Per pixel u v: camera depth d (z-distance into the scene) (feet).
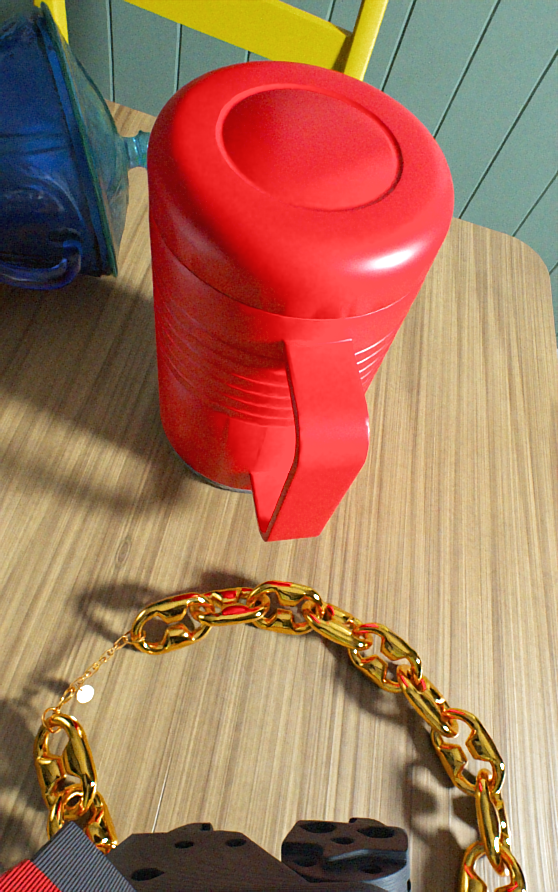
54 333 0.932
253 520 0.856
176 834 0.323
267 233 0.474
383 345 0.629
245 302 0.515
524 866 0.723
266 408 0.651
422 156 0.552
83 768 0.613
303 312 0.514
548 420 1.100
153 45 3.282
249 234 0.474
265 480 0.792
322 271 0.481
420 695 0.733
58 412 0.866
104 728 0.685
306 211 0.490
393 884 0.284
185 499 0.846
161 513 0.827
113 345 0.948
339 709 0.757
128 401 0.904
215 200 0.479
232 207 0.478
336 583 0.839
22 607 0.726
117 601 0.756
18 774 0.645
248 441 0.720
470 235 1.322
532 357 1.175
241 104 0.541
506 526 0.960
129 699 0.705
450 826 0.723
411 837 0.707
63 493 0.808
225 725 0.716
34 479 0.808
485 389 1.101
